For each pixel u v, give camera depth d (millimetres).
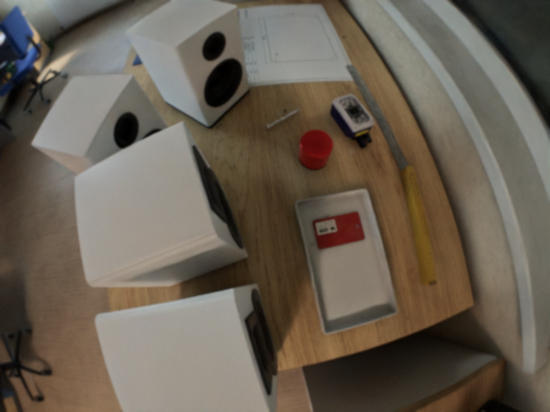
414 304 409
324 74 539
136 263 205
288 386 997
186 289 414
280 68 542
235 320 193
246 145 485
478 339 400
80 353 987
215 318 193
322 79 534
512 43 292
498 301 347
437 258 430
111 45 1610
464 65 344
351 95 465
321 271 422
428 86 444
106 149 266
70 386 919
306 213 448
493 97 326
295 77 534
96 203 217
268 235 440
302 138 428
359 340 394
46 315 1027
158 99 521
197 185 222
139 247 207
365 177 470
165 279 321
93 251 204
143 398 170
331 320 401
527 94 268
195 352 185
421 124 516
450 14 353
